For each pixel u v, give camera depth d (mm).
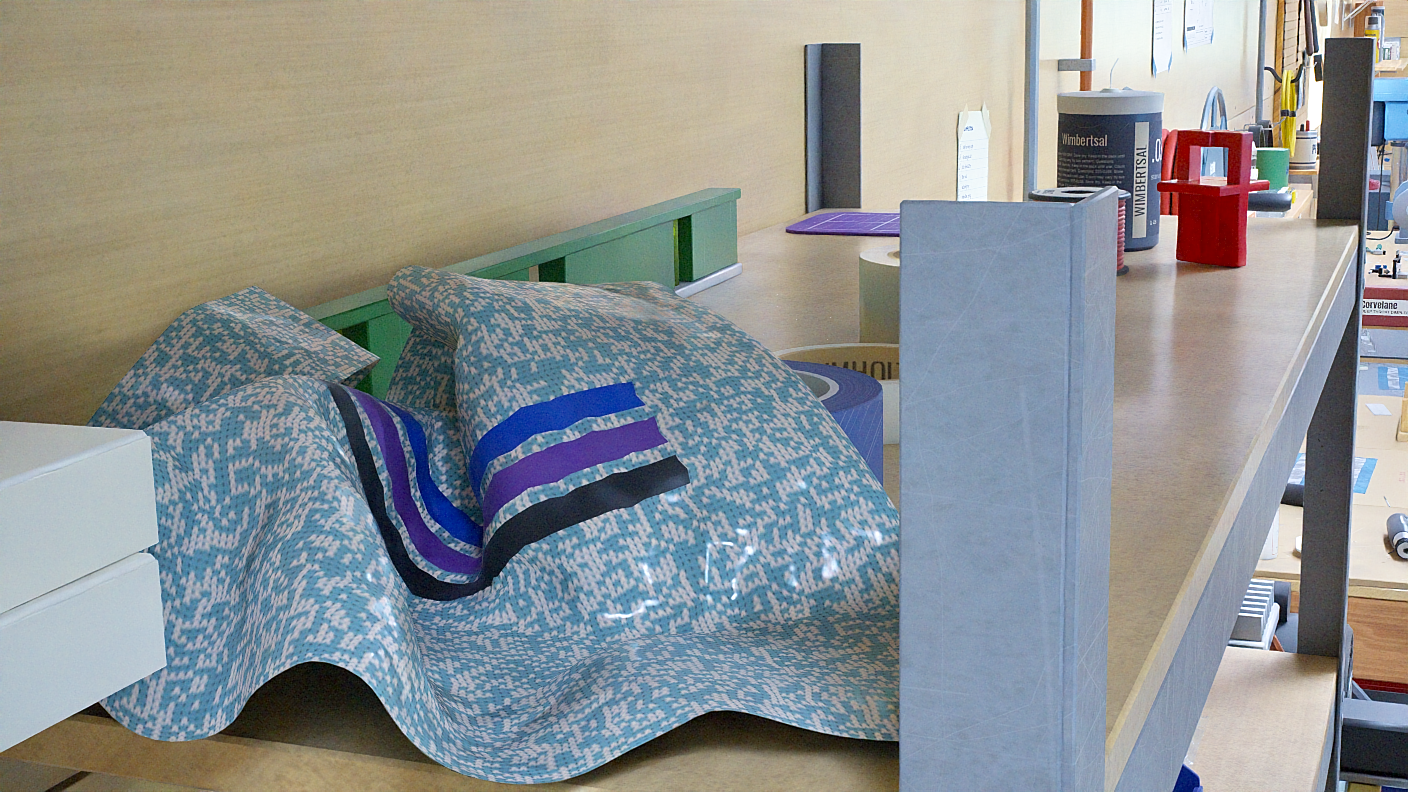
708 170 1408
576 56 1189
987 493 392
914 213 386
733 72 1445
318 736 482
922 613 403
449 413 625
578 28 1189
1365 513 3457
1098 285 391
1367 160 1451
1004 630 397
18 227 738
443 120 1039
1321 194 1501
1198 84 3939
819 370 690
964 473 393
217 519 500
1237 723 1430
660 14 1308
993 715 402
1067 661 393
